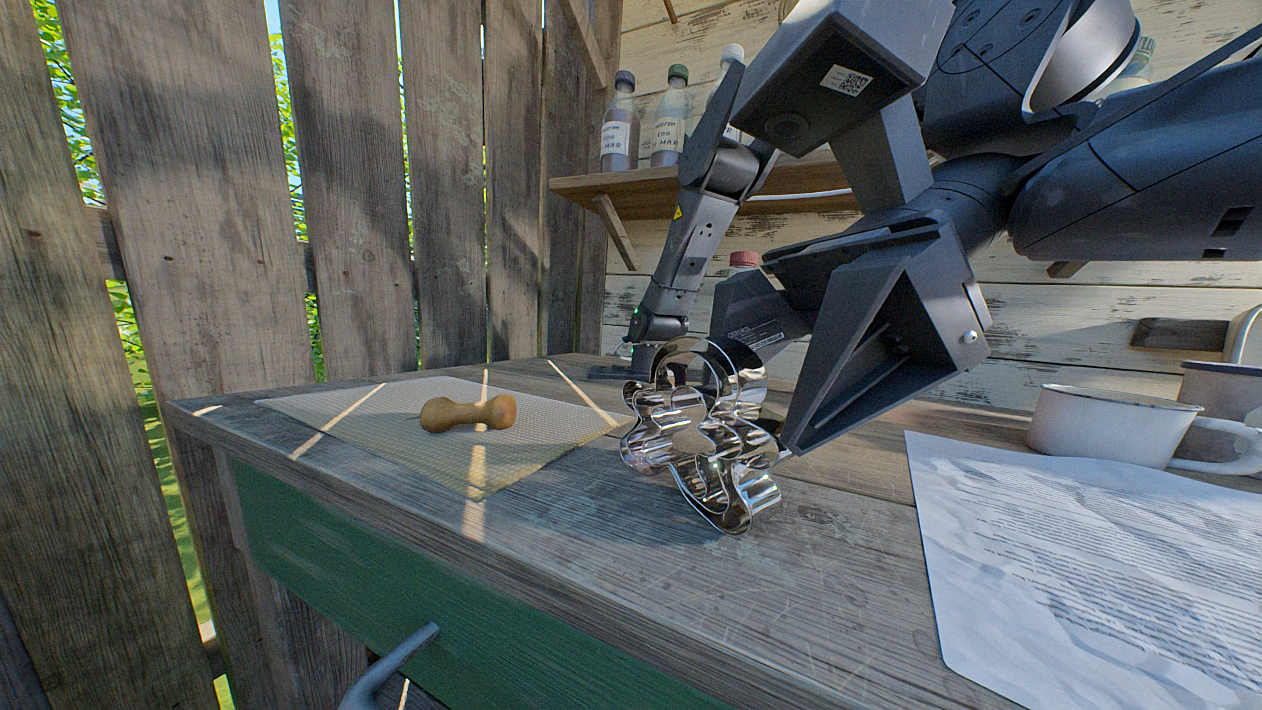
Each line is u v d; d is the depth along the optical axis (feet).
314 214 1.291
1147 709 0.297
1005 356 1.530
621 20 1.936
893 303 0.362
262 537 0.796
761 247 1.852
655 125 1.659
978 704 0.293
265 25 1.110
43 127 0.830
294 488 0.679
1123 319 1.367
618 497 0.580
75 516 0.964
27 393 0.872
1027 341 1.492
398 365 1.661
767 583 0.412
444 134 1.656
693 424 1.001
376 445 0.700
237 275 1.152
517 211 2.121
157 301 1.022
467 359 2.000
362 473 0.600
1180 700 0.306
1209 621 0.398
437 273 1.750
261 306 1.216
